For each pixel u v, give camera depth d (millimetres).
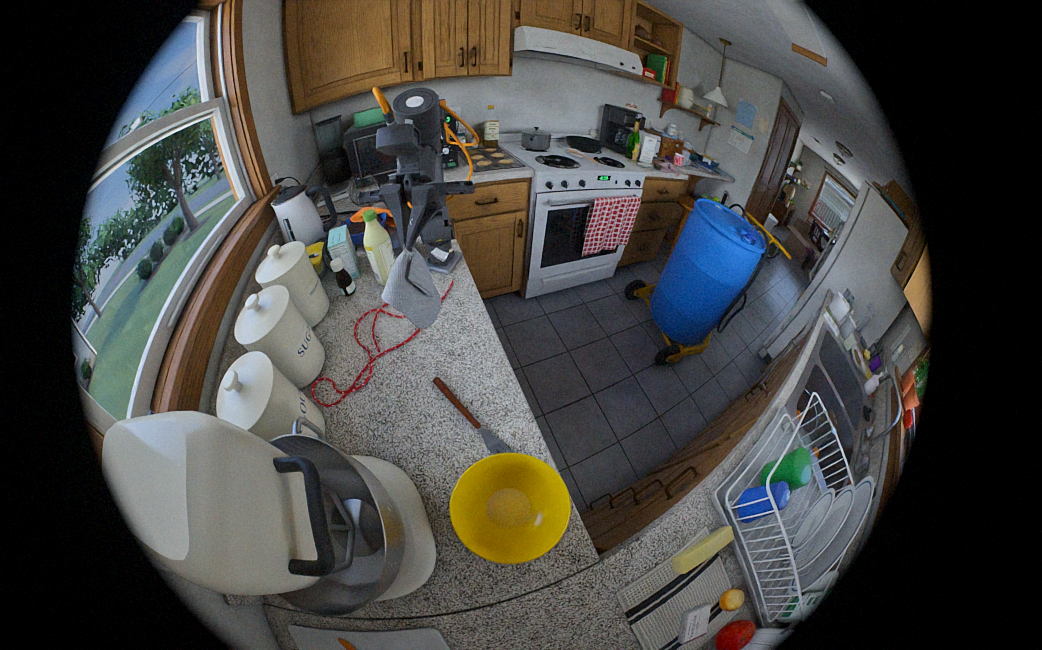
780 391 424
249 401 237
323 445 235
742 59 947
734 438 477
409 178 313
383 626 171
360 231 713
